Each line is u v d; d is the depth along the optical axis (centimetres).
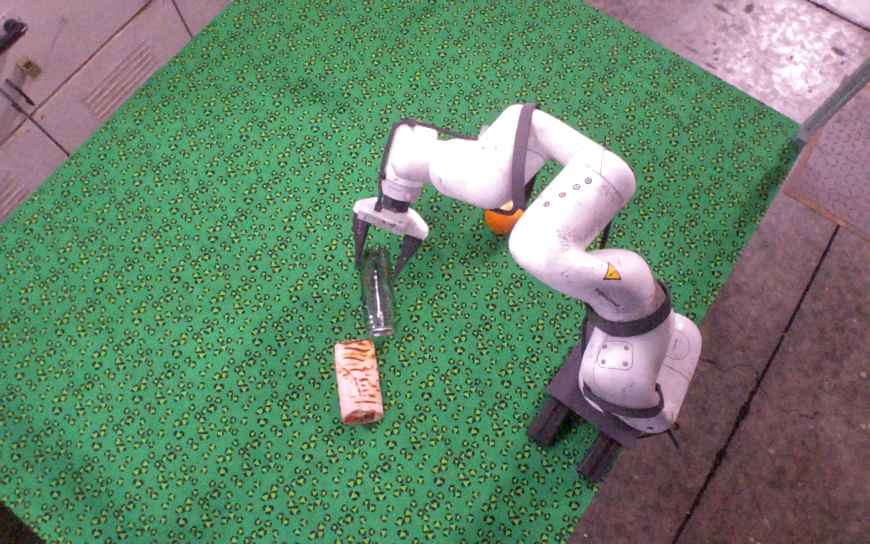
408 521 112.9
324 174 136.7
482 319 125.7
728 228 132.8
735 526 188.5
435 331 124.8
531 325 125.4
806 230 222.0
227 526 112.4
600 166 72.9
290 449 117.0
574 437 118.1
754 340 208.3
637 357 78.2
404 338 124.3
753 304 212.6
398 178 110.1
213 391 120.6
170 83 144.4
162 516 112.8
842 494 191.6
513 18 151.2
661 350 79.9
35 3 166.6
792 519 189.2
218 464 116.0
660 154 138.8
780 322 210.5
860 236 221.2
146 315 125.6
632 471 194.0
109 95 207.9
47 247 130.5
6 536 186.1
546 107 142.8
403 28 150.1
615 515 189.7
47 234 131.5
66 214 133.1
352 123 141.1
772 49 248.8
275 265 129.4
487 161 76.9
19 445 116.8
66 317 125.4
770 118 142.2
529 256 72.3
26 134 187.9
